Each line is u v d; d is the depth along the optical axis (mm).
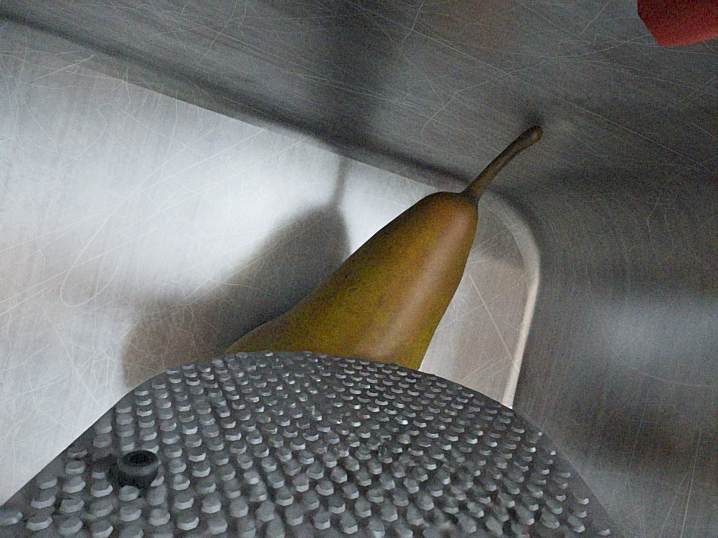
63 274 182
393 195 230
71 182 181
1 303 176
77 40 172
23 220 176
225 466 89
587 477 222
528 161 194
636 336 217
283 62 155
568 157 181
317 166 215
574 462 229
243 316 208
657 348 208
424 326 163
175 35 153
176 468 86
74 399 187
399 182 231
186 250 198
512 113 156
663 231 201
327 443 101
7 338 177
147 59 176
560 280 254
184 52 164
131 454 83
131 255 190
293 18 129
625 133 152
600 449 220
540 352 258
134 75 184
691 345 197
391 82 153
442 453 103
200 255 200
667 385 202
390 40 129
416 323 160
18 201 175
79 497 75
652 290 213
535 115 154
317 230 218
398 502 85
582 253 240
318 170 215
